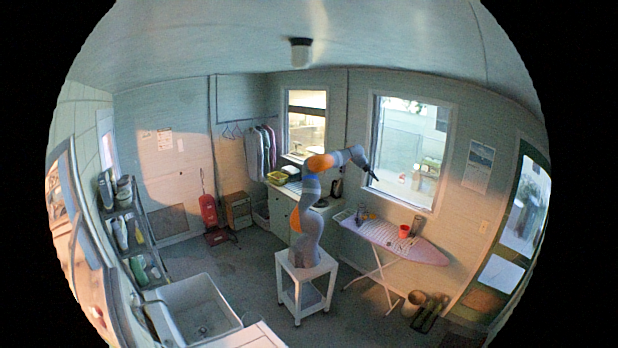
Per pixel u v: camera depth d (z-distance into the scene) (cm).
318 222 152.3
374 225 199.6
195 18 45.5
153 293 110.2
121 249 101.4
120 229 100.6
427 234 176.4
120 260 97.8
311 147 429.7
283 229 287.3
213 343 82.6
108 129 152.3
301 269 161.5
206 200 284.9
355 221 207.1
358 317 188.9
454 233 152.7
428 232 175.3
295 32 76.7
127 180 108.1
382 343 151.7
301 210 154.8
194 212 300.5
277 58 153.4
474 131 122.9
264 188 374.2
